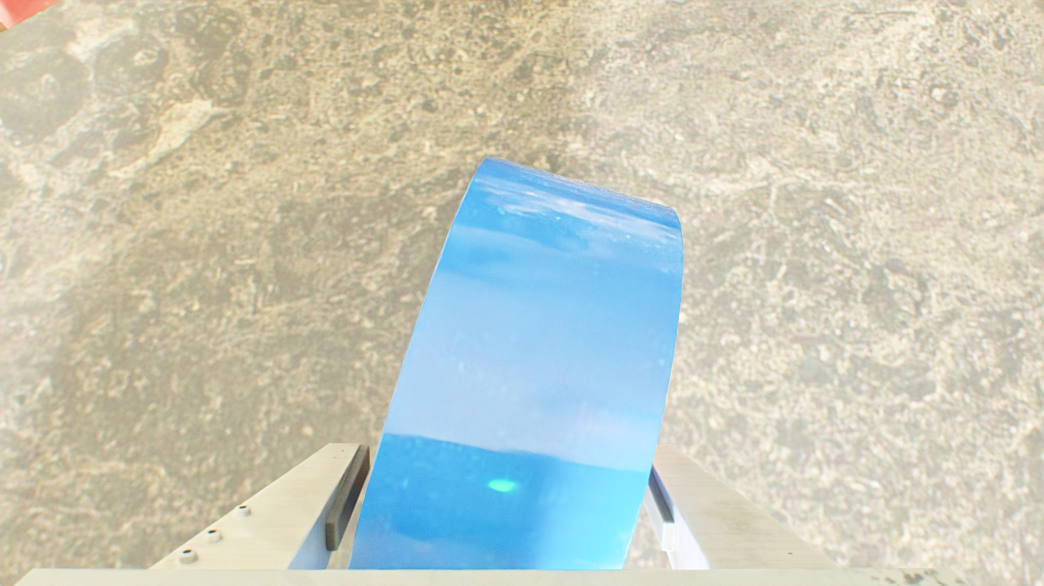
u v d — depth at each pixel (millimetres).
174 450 379
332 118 464
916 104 496
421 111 470
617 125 475
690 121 479
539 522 129
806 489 391
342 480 139
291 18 493
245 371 398
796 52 507
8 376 389
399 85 477
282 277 420
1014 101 502
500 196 155
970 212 465
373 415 393
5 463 372
